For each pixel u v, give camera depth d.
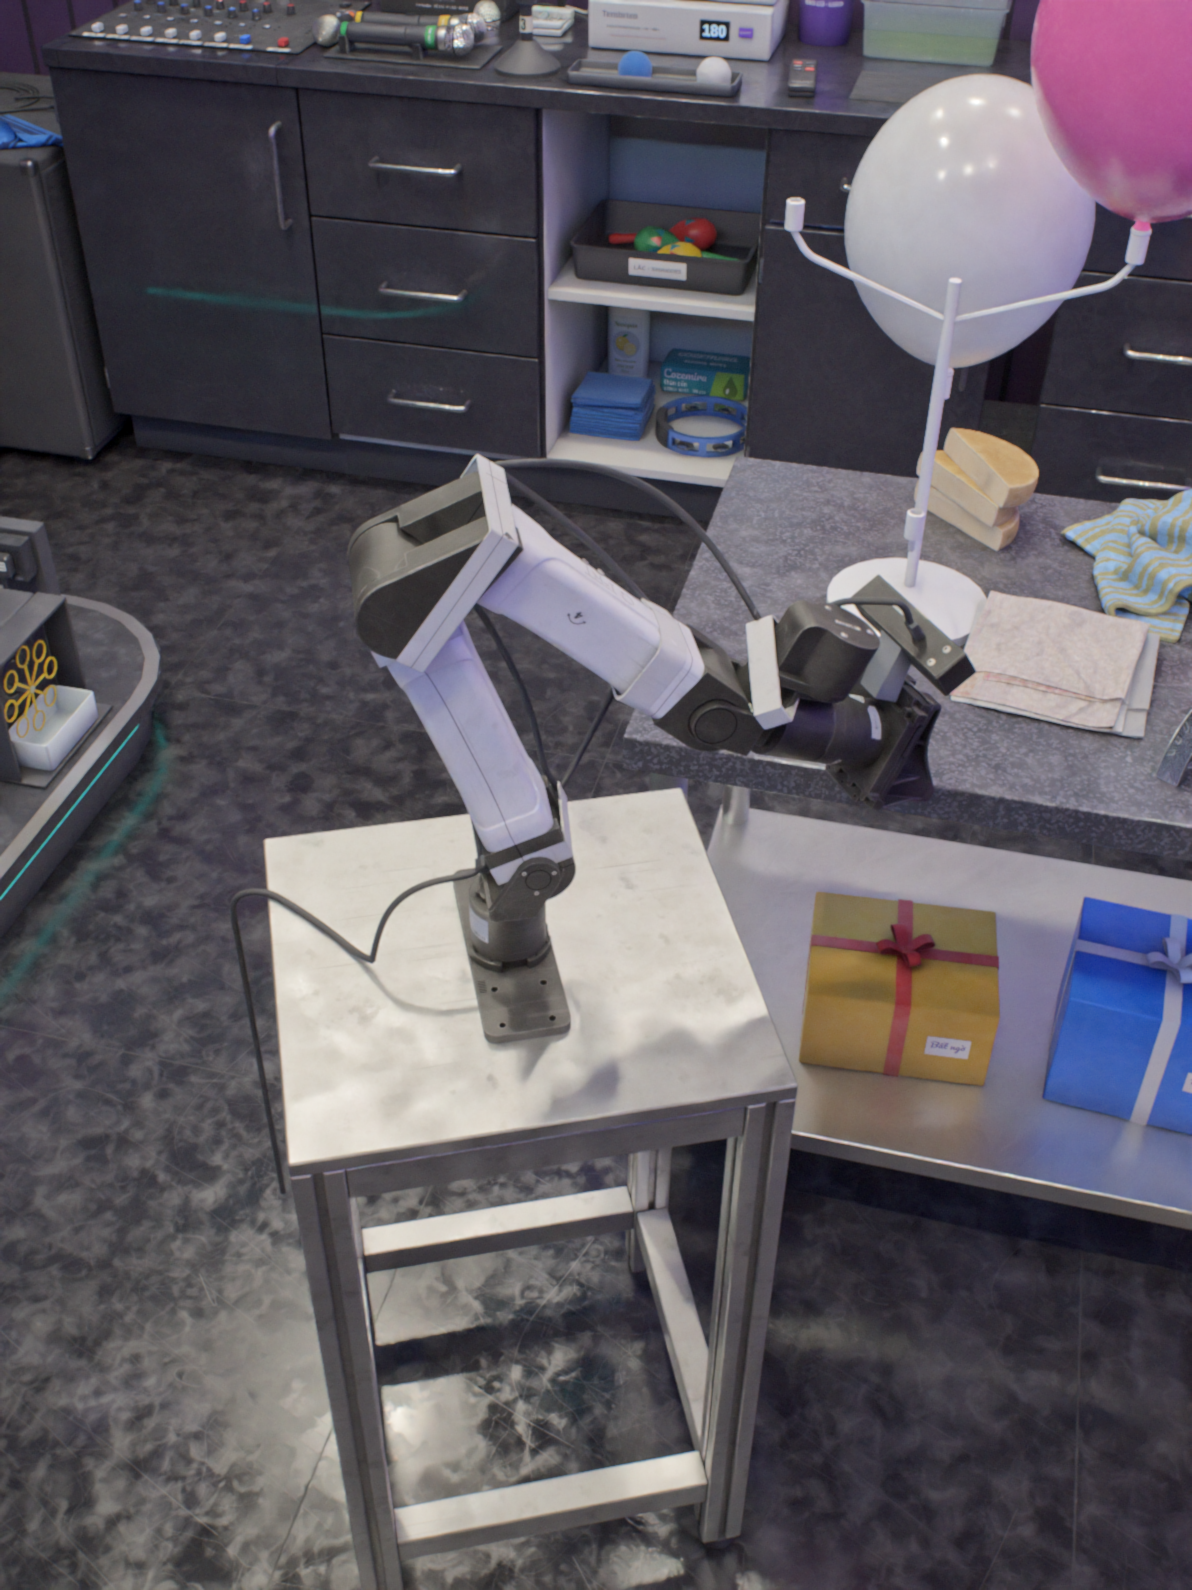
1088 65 1.298
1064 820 1.501
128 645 2.794
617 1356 1.880
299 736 2.796
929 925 1.978
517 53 2.893
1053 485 3.091
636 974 1.345
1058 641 1.673
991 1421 1.820
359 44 3.036
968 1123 1.894
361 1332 1.339
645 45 3.017
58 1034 2.260
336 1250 1.265
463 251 3.078
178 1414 1.820
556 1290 1.947
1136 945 1.882
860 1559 1.699
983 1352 1.887
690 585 1.784
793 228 1.524
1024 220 1.527
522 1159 1.245
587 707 2.868
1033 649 1.661
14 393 3.466
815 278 2.942
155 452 3.600
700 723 1.198
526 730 2.814
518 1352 1.883
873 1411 1.829
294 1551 1.701
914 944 1.939
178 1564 1.689
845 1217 2.032
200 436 3.566
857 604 1.227
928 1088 1.935
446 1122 1.223
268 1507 1.737
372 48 3.016
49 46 3.028
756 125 2.795
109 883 2.502
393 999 1.321
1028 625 1.694
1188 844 1.483
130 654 2.773
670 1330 1.750
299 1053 1.276
